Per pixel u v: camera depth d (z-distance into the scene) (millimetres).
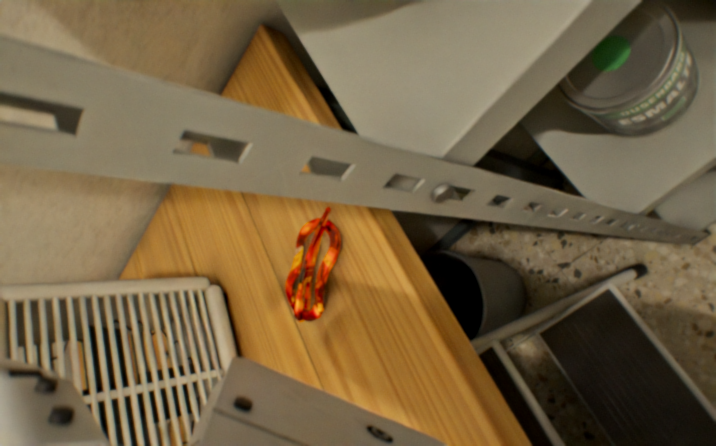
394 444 129
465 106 214
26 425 81
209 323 502
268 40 503
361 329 387
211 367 494
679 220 885
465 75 215
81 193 608
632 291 1038
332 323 412
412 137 235
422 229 1201
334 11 281
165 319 464
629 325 818
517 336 1217
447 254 1101
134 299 468
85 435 83
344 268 405
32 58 102
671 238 756
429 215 1151
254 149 156
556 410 1140
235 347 499
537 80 206
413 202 240
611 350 836
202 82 556
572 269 1130
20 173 544
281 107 481
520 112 222
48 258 676
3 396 90
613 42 424
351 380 392
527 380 1193
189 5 476
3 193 555
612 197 532
